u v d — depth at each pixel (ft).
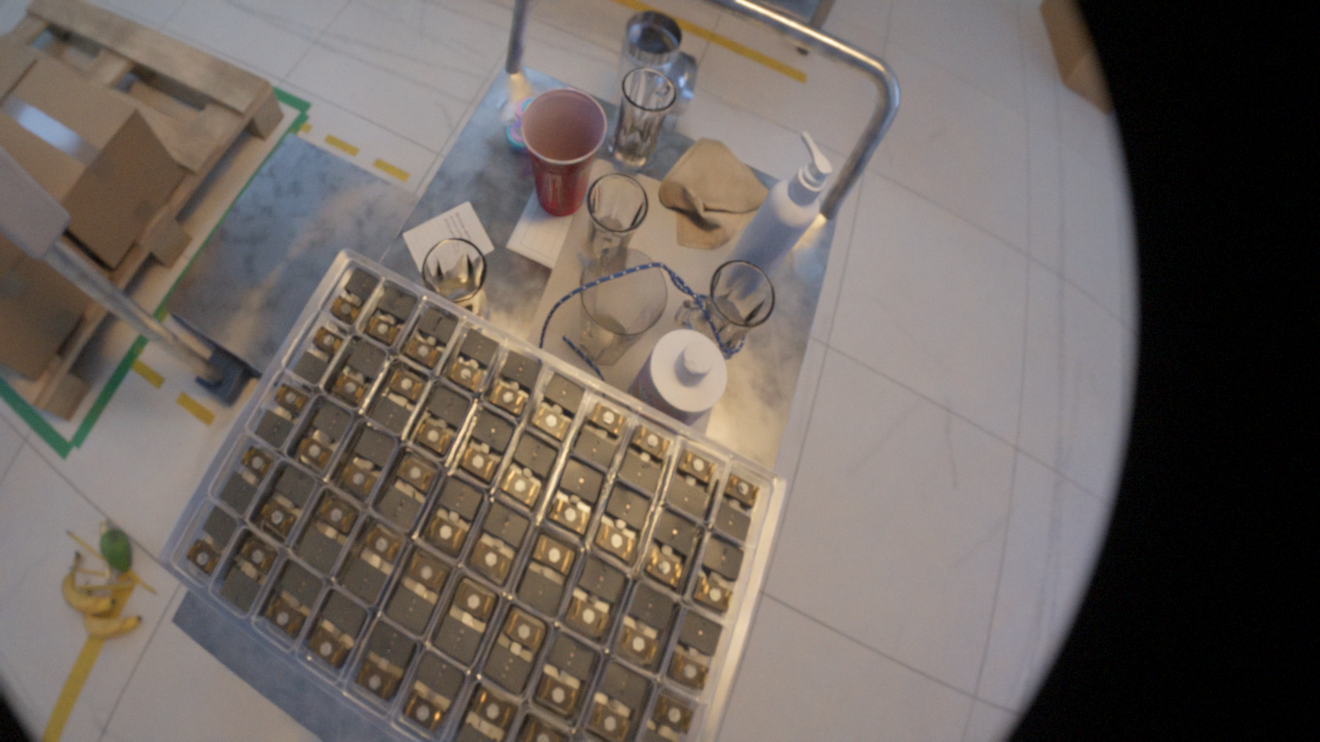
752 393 1.976
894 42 6.050
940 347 4.598
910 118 5.599
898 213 5.122
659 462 1.351
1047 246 5.035
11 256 3.363
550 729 1.106
